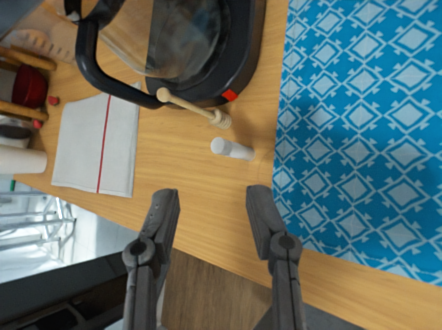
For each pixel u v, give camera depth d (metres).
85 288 1.081
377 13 0.199
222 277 1.265
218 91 0.250
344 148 0.202
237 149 0.217
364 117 0.196
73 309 1.043
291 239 0.083
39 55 0.730
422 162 0.171
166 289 1.496
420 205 0.169
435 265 0.161
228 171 0.271
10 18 0.140
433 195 0.166
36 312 0.916
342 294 0.192
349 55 0.208
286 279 0.071
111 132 0.422
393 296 0.173
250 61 0.241
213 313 1.272
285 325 0.060
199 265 1.364
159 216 0.097
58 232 2.510
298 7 0.242
